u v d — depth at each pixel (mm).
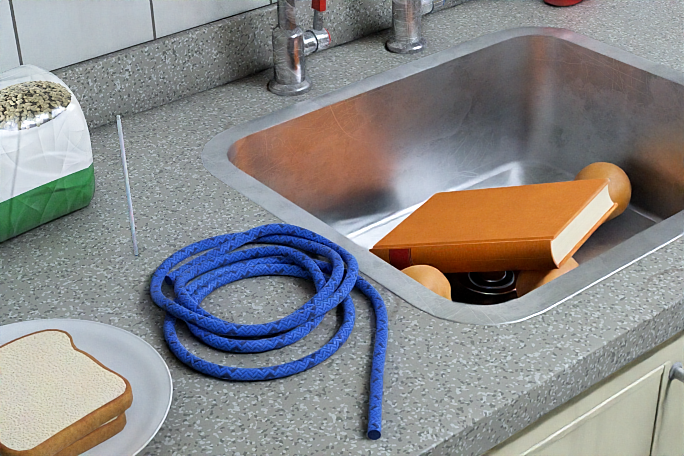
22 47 1172
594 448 1030
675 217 1072
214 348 926
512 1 1530
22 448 786
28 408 820
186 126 1250
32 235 1073
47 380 845
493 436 871
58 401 825
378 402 853
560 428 979
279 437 837
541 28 1450
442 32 1449
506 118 1474
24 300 986
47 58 1195
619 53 1381
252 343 915
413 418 851
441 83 1382
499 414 864
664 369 1050
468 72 1404
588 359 913
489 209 1284
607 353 928
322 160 1306
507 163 1503
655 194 1382
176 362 912
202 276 994
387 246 1286
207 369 892
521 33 1438
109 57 1231
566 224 1177
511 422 879
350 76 1347
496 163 1493
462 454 854
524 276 1208
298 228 1043
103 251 1047
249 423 850
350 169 1337
